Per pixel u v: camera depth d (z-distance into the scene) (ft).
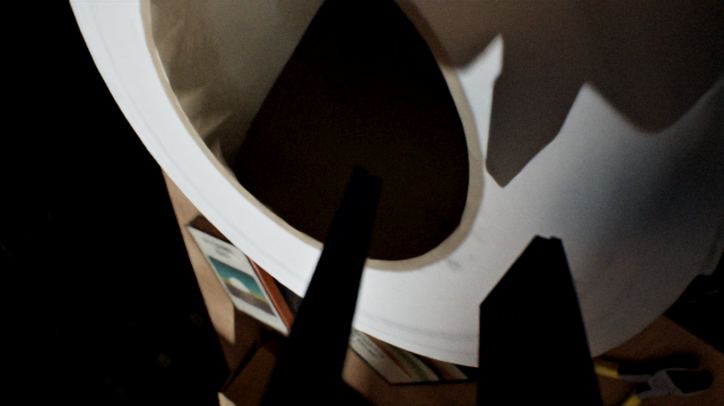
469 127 0.262
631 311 0.278
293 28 0.498
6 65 6.919
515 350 0.196
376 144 0.504
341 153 0.494
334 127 0.507
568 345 0.174
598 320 0.298
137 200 10.866
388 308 0.440
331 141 0.498
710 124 0.185
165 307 12.548
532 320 0.192
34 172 6.427
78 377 11.422
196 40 0.417
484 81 0.236
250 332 2.088
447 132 0.504
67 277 12.851
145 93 0.442
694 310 0.610
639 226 0.237
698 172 0.201
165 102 0.428
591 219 0.252
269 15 0.472
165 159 0.512
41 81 6.755
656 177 0.215
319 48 0.521
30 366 10.882
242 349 2.365
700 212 0.213
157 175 9.195
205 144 0.441
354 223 0.185
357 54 0.548
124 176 10.377
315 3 0.513
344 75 0.533
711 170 0.197
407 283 0.393
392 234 0.418
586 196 0.245
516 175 0.262
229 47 0.447
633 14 0.177
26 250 6.996
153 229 11.516
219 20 0.428
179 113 0.430
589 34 0.192
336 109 0.515
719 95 0.176
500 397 0.194
